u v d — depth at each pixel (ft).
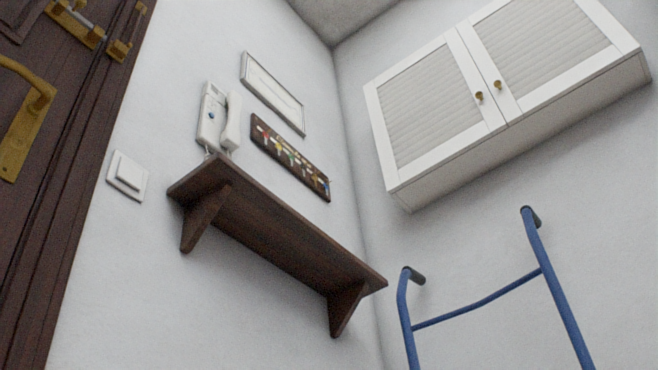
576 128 4.670
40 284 2.236
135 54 3.741
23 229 2.377
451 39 5.772
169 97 3.924
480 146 4.808
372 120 5.893
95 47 3.457
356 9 7.900
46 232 2.418
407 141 5.335
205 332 3.039
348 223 5.537
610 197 4.114
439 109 5.298
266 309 3.641
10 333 2.028
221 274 3.428
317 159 5.694
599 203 4.151
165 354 2.708
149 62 3.923
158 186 3.332
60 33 3.220
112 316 2.548
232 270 3.545
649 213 3.835
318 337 4.002
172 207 3.348
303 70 6.755
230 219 3.567
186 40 4.574
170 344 2.772
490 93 4.955
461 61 5.466
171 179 3.477
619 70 4.290
